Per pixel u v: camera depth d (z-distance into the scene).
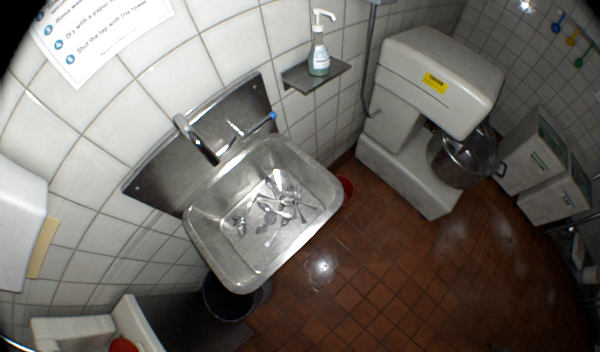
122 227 0.395
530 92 0.913
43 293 0.191
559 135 0.775
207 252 0.497
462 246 1.277
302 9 0.349
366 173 1.487
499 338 1.006
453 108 0.593
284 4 0.311
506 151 1.165
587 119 0.548
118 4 0.101
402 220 1.361
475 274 1.201
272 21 0.334
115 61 0.169
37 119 0.095
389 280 1.234
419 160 1.127
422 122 1.047
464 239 1.293
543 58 0.624
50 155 0.147
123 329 0.444
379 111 0.929
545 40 0.509
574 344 0.752
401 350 1.072
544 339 0.903
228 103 0.414
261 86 0.448
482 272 1.200
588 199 0.635
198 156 0.457
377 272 1.255
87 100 0.168
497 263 1.210
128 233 0.424
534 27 0.512
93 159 0.239
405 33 0.593
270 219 0.688
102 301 0.434
